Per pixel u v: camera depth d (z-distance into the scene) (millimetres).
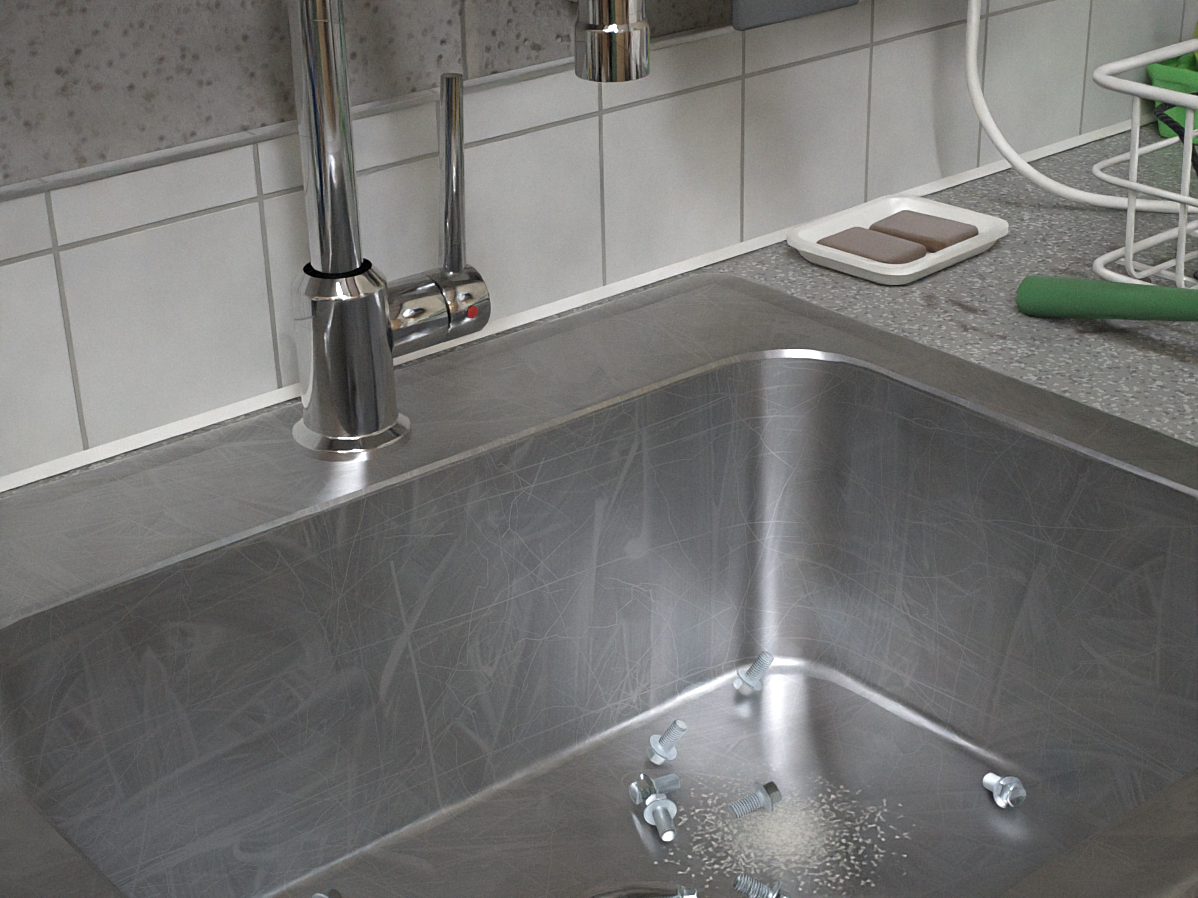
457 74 857
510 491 887
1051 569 883
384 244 939
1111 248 1088
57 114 821
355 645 853
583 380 935
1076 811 899
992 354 957
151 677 791
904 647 969
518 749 932
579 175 1004
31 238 821
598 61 650
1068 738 898
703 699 993
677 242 1064
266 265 900
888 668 981
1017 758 926
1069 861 594
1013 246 1096
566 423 898
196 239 872
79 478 849
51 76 814
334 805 869
